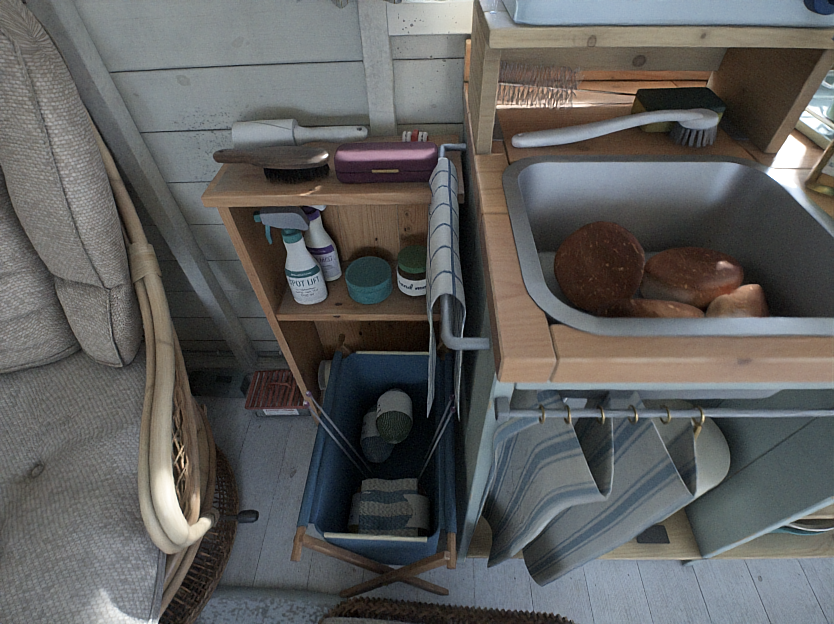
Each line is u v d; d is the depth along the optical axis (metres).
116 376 0.785
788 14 0.354
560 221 0.532
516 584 0.934
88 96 0.699
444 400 0.778
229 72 0.709
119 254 0.676
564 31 0.370
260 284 0.775
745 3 0.350
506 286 0.345
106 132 0.748
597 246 0.450
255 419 1.239
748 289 0.397
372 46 0.635
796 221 0.413
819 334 0.298
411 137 0.681
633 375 0.305
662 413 0.367
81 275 0.670
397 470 0.914
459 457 0.836
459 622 0.764
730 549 0.880
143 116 0.769
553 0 0.355
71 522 0.594
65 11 0.618
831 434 0.582
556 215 0.526
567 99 0.603
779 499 0.673
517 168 0.470
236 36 0.667
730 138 0.510
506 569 0.956
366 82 0.675
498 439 0.420
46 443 0.712
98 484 0.638
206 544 1.009
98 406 0.735
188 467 0.685
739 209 0.486
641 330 0.307
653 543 0.896
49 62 0.543
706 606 0.889
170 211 0.892
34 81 0.515
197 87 0.728
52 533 0.584
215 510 0.760
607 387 0.364
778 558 0.876
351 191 0.617
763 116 0.482
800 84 0.430
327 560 0.980
